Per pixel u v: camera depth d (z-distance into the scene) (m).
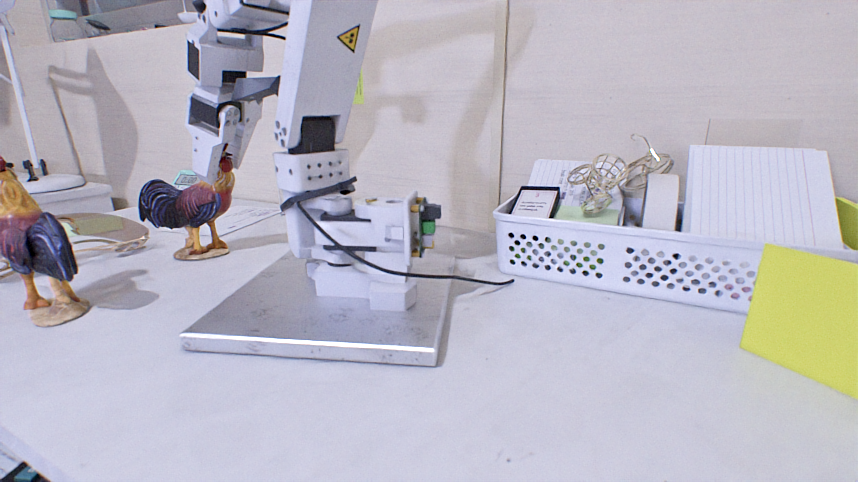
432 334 0.279
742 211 0.360
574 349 0.286
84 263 0.451
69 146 0.996
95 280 0.406
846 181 0.380
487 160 0.531
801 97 0.379
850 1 0.349
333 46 0.289
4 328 0.320
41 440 0.212
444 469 0.193
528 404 0.234
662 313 0.333
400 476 0.190
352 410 0.231
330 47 0.288
